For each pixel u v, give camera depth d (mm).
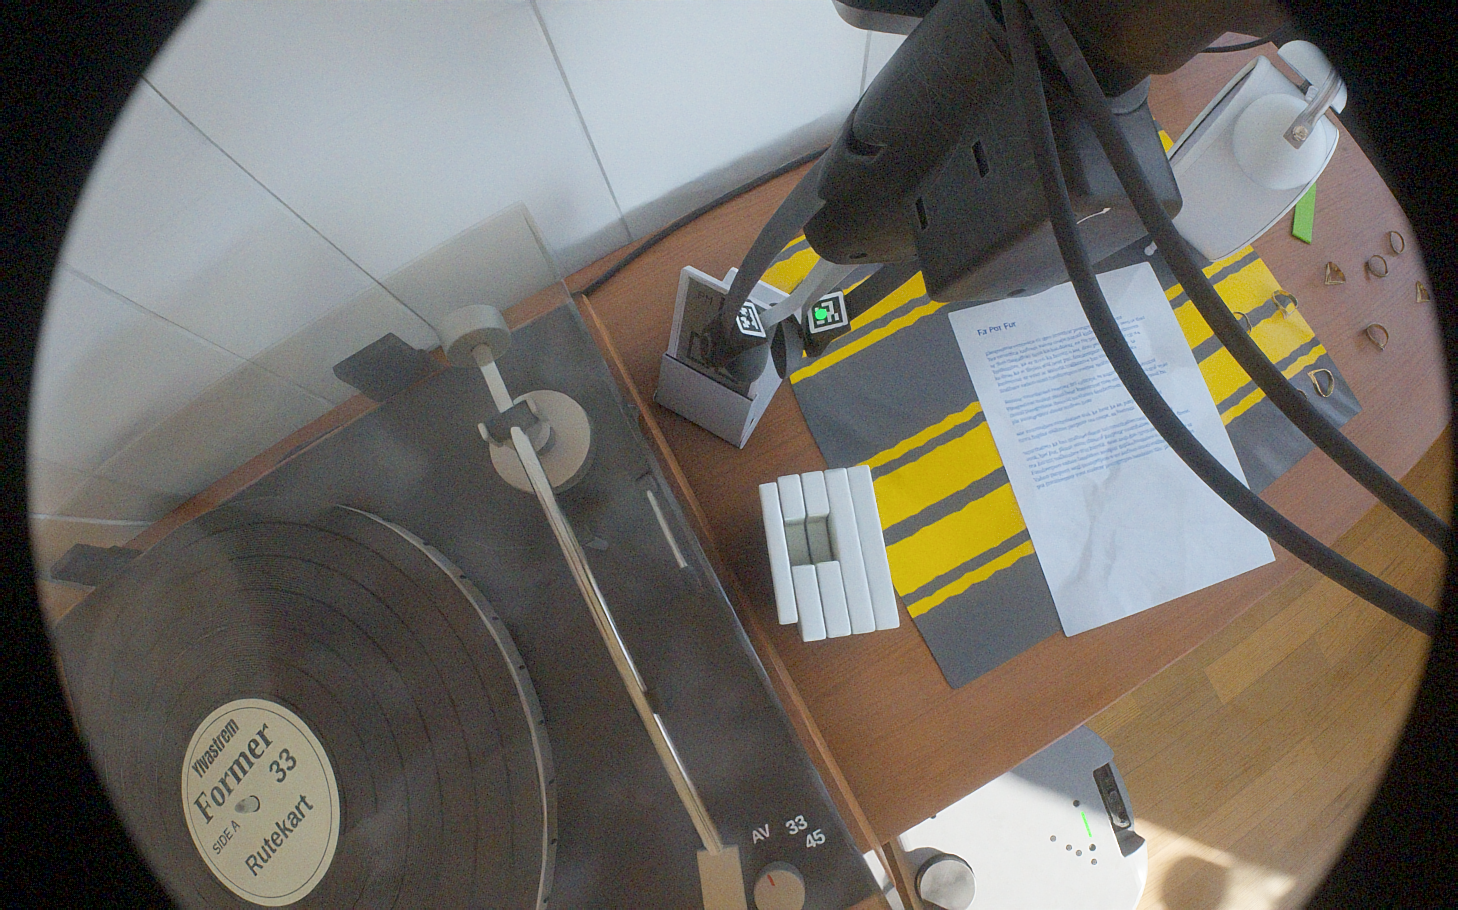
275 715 269
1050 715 338
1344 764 836
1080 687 340
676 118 377
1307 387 366
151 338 307
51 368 272
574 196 395
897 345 393
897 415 382
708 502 380
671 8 305
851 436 382
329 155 280
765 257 216
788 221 198
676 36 322
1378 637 875
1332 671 873
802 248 412
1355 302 377
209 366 351
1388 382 363
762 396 380
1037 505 364
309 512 290
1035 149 110
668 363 365
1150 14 96
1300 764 847
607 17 292
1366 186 397
